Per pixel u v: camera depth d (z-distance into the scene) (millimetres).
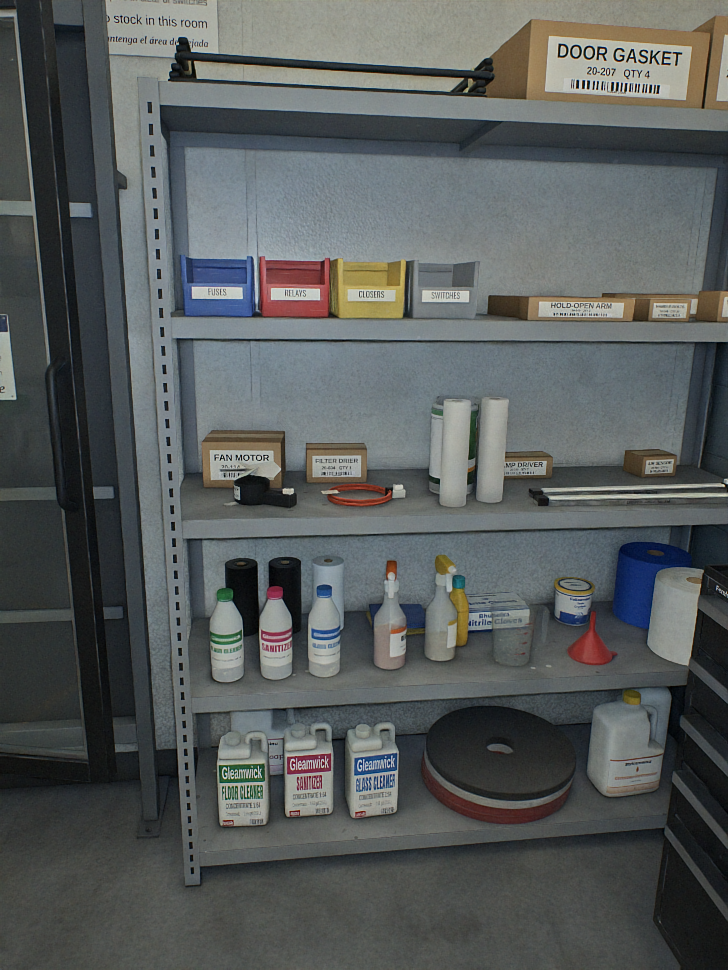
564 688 1879
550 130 1747
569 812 2031
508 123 1583
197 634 2067
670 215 2049
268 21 1798
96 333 1781
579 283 2066
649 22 1911
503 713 2325
